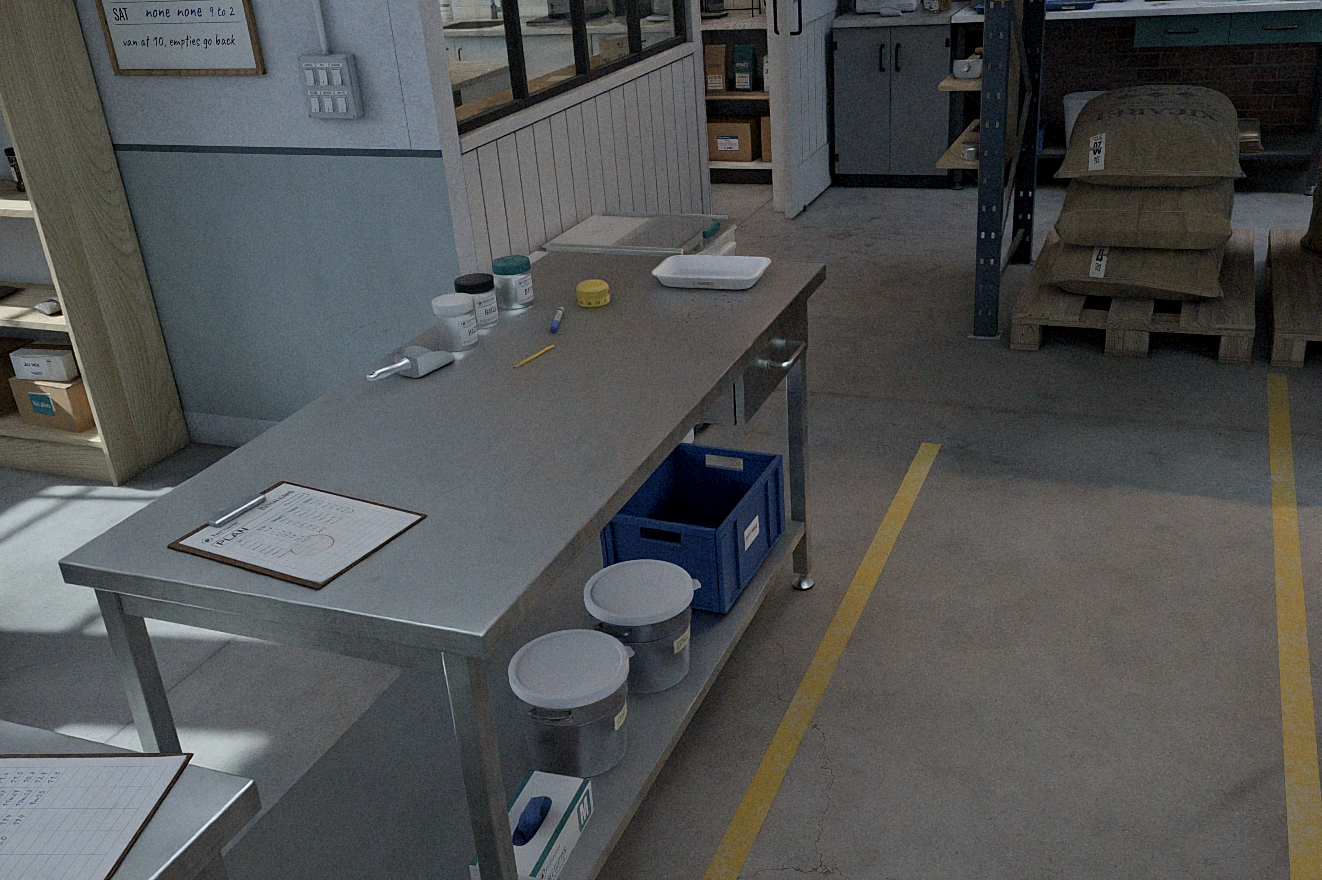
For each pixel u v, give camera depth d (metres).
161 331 4.239
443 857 2.171
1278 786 2.469
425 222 3.659
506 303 2.770
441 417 2.245
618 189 4.647
